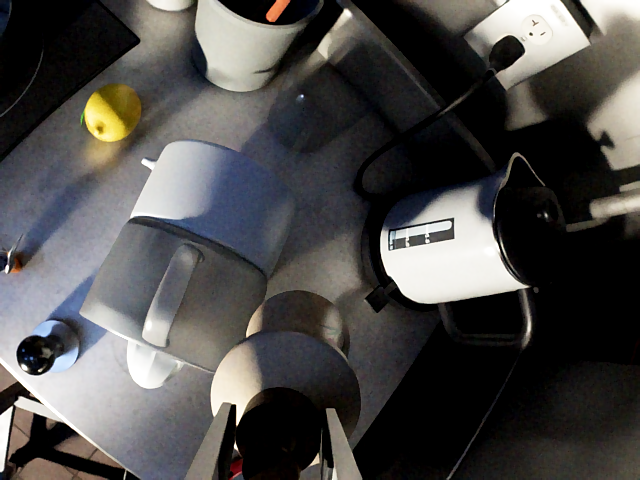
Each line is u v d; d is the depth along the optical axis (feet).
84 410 1.212
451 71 1.603
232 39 1.214
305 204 1.644
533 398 1.494
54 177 1.267
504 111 1.576
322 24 1.607
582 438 1.165
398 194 1.757
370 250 1.654
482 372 1.867
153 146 1.427
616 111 1.193
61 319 1.226
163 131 1.448
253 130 1.593
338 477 0.330
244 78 1.461
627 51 0.998
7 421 2.714
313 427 0.423
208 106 1.529
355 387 0.525
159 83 1.459
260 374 0.493
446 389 1.983
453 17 1.382
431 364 2.248
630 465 0.928
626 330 1.994
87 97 1.340
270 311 0.781
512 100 1.504
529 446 1.330
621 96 1.135
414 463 1.739
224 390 0.511
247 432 0.423
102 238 1.318
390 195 1.724
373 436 2.135
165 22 1.491
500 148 1.752
